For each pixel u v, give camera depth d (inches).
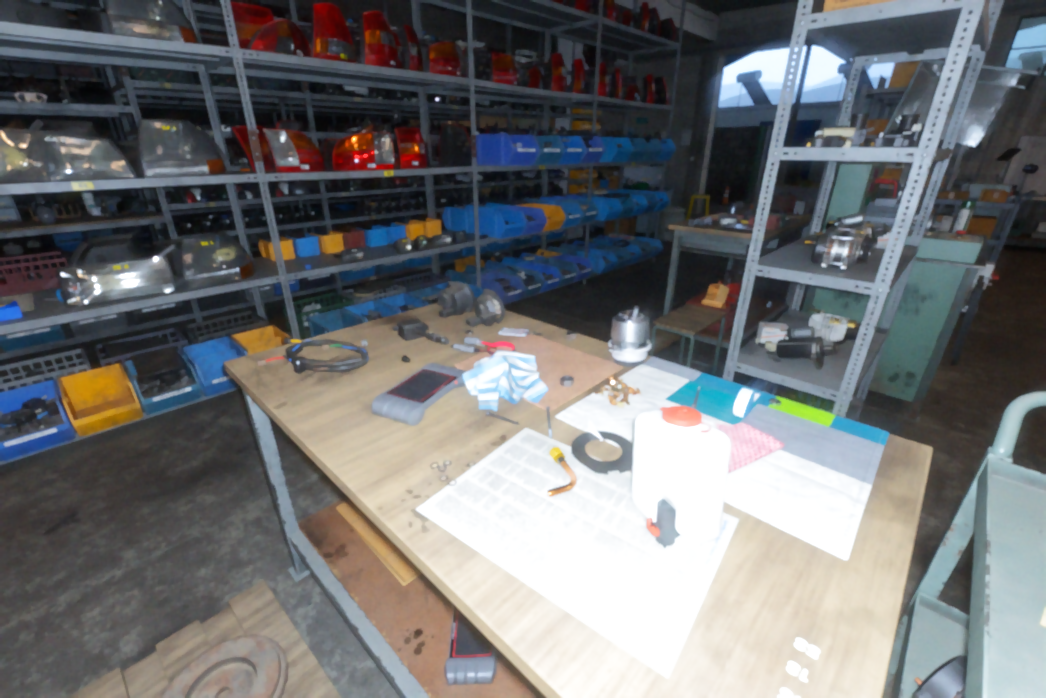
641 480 27.16
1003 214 188.28
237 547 65.06
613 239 223.09
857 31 62.26
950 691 25.54
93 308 81.65
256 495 74.93
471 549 25.88
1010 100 256.81
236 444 87.95
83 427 81.84
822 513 28.26
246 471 80.54
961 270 83.39
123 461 83.06
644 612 22.27
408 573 51.39
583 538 26.55
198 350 104.11
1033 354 125.96
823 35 64.41
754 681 19.36
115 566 61.96
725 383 43.92
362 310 131.63
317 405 40.50
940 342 88.39
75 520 69.69
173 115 261.53
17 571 61.08
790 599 22.91
